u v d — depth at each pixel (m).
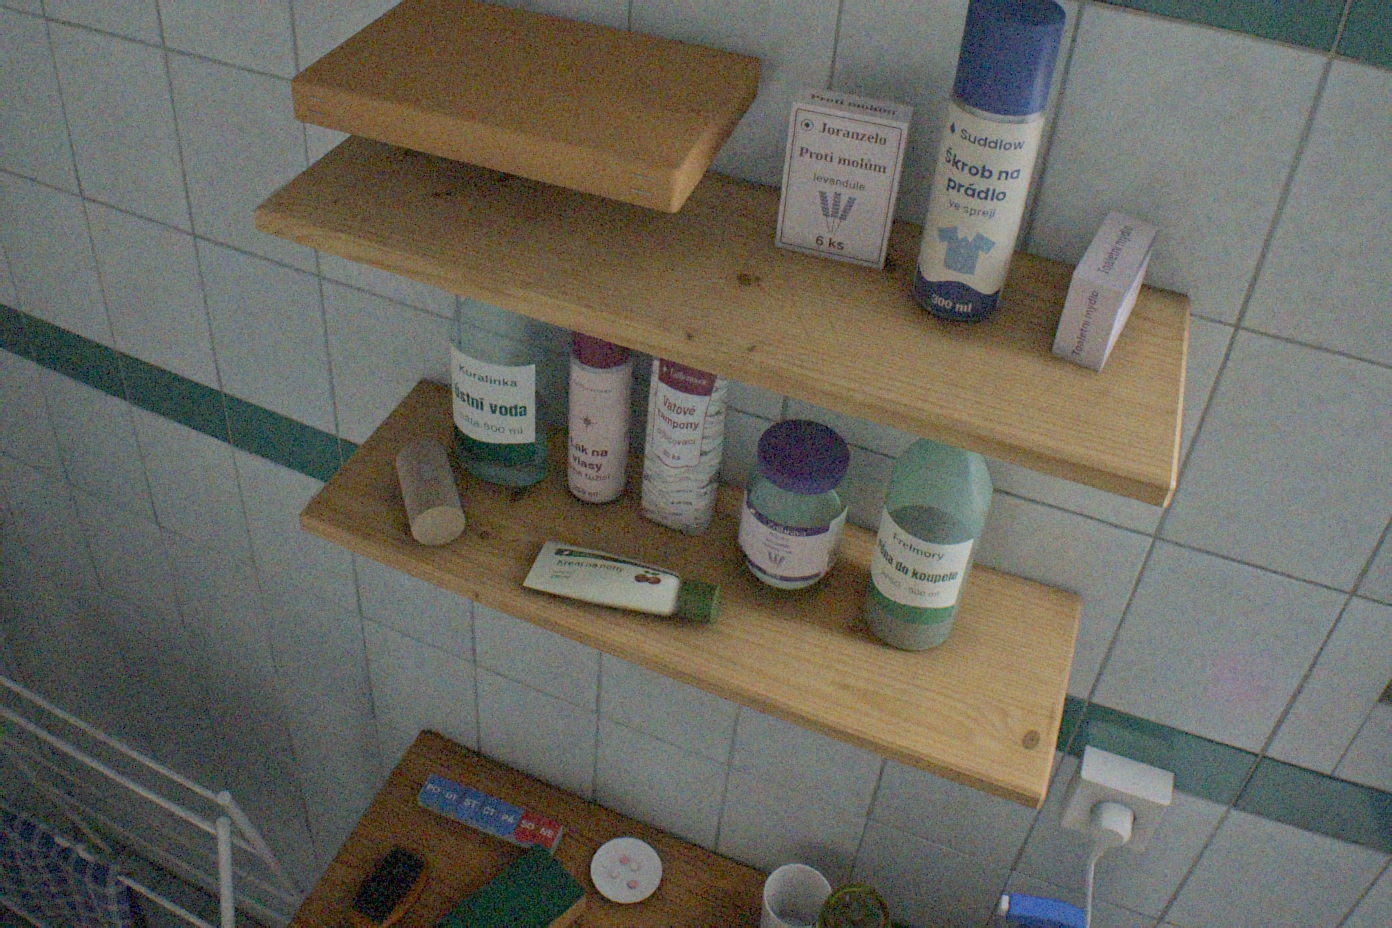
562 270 0.816
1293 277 0.782
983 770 0.837
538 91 0.803
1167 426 0.703
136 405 1.421
